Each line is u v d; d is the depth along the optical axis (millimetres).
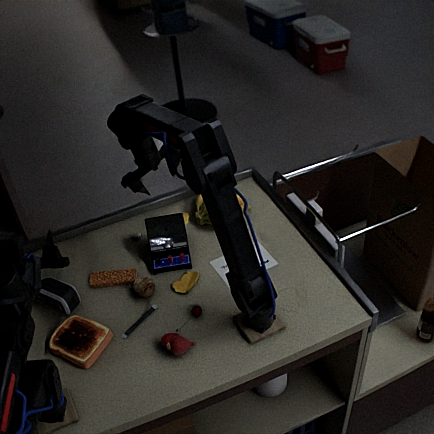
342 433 1513
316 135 3281
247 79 3963
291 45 4356
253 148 3231
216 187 993
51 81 4335
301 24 3906
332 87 3755
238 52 4376
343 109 3501
